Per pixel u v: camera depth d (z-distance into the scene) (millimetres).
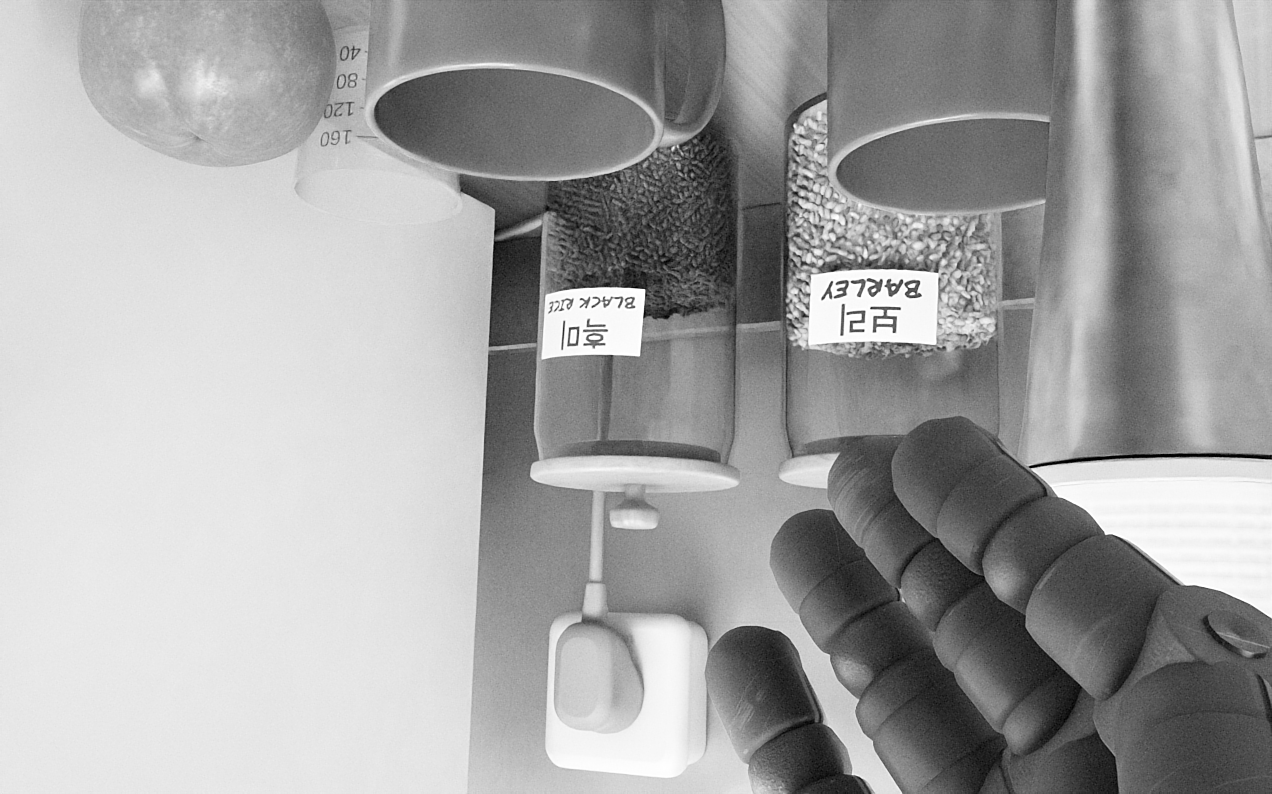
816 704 166
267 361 515
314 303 542
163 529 464
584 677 616
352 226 567
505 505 743
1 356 409
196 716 473
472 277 649
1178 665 103
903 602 161
